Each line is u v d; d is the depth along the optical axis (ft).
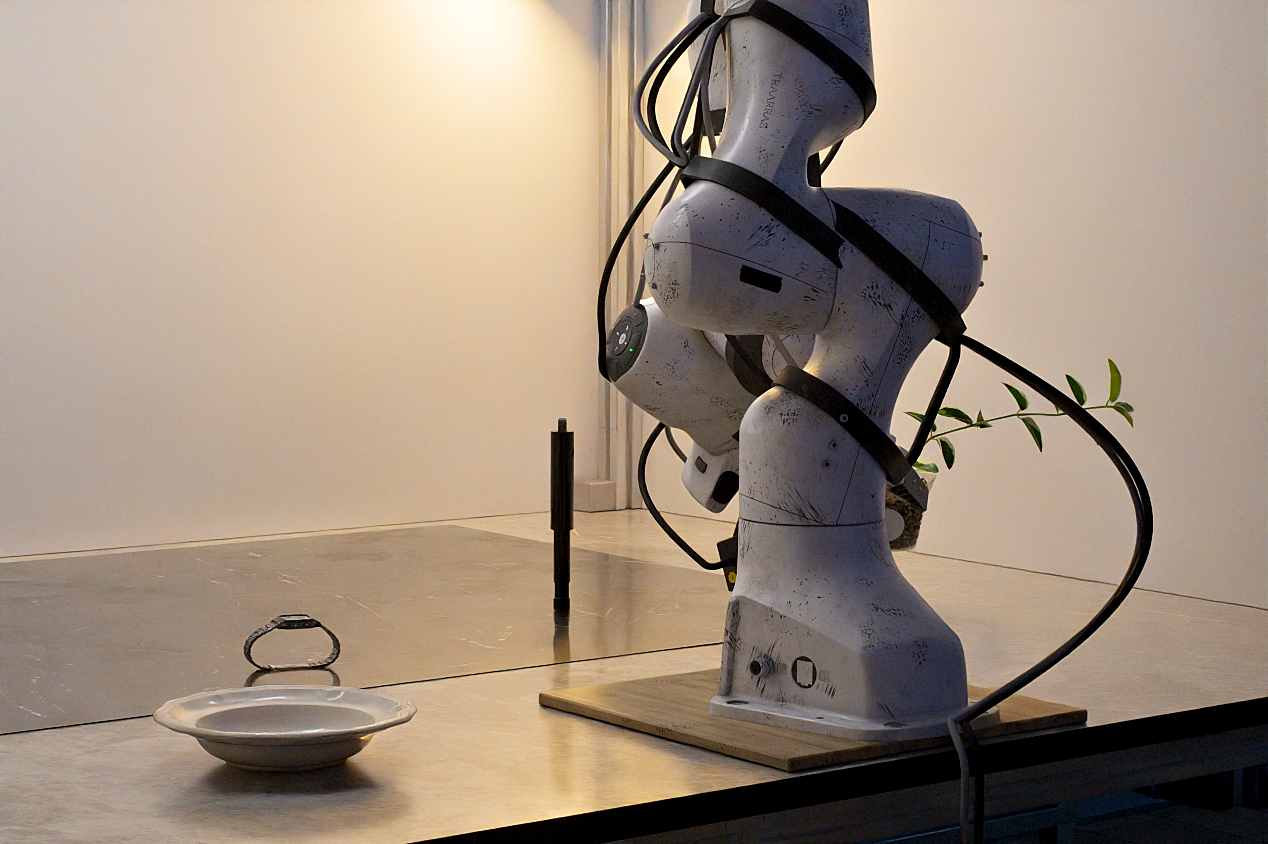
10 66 9.221
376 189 10.153
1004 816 13.353
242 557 9.361
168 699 6.776
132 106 9.512
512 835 5.481
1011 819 13.356
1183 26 8.504
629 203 10.762
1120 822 17.003
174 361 9.688
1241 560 8.424
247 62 9.778
